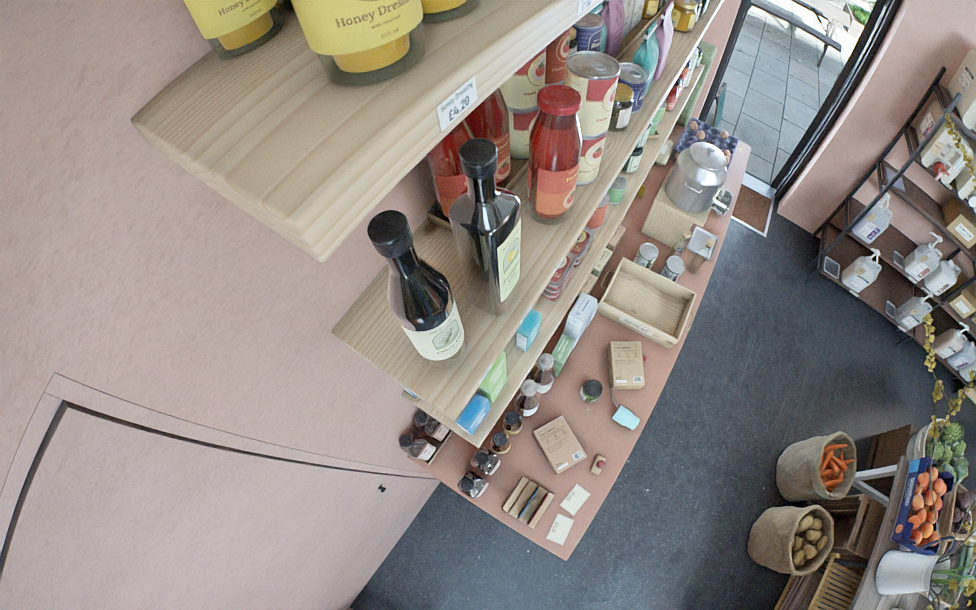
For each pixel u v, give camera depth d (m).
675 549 1.771
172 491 0.386
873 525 1.218
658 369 1.270
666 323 1.330
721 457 1.956
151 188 0.239
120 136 0.196
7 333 0.162
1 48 0.084
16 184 0.138
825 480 1.492
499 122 0.504
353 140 0.148
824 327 2.211
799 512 1.424
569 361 1.310
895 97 1.352
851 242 2.249
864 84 1.480
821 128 2.018
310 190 0.138
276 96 0.172
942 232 1.475
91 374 0.246
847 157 1.892
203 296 0.333
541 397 1.266
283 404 0.529
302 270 0.443
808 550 1.319
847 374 2.049
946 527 0.861
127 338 0.271
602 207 0.983
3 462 0.167
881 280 2.094
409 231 0.295
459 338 0.468
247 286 0.379
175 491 0.391
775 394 2.068
